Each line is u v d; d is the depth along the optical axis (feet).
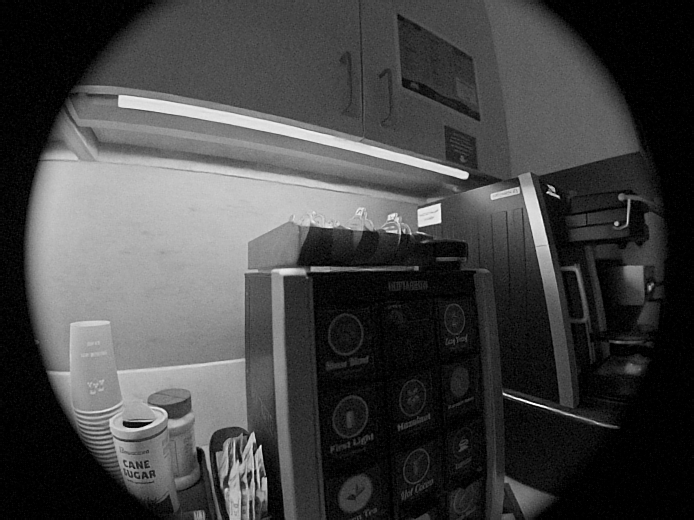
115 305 1.731
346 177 2.644
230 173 2.141
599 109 1.709
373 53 1.665
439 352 1.122
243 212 2.198
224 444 1.530
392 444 0.946
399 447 0.958
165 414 1.215
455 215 2.042
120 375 1.661
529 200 1.558
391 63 1.734
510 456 1.494
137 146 1.820
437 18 2.030
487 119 2.235
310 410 0.786
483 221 1.839
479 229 1.865
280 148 1.726
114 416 1.127
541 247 1.496
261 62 1.306
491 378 1.204
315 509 0.738
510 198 1.671
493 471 1.134
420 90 1.845
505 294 1.685
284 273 0.822
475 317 1.263
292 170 2.397
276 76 1.343
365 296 0.976
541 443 1.347
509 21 2.266
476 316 1.288
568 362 1.339
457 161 1.983
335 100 1.506
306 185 2.455
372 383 0.894
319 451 0.780
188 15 1.131
